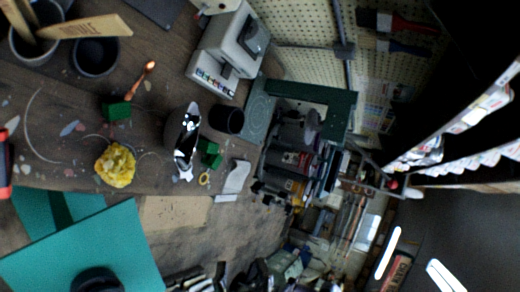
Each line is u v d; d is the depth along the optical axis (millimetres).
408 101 791
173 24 429
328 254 5404
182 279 2052
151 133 473
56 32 134
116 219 497
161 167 525
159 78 450
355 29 516
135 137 435
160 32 408
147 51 398
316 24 566
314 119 772
